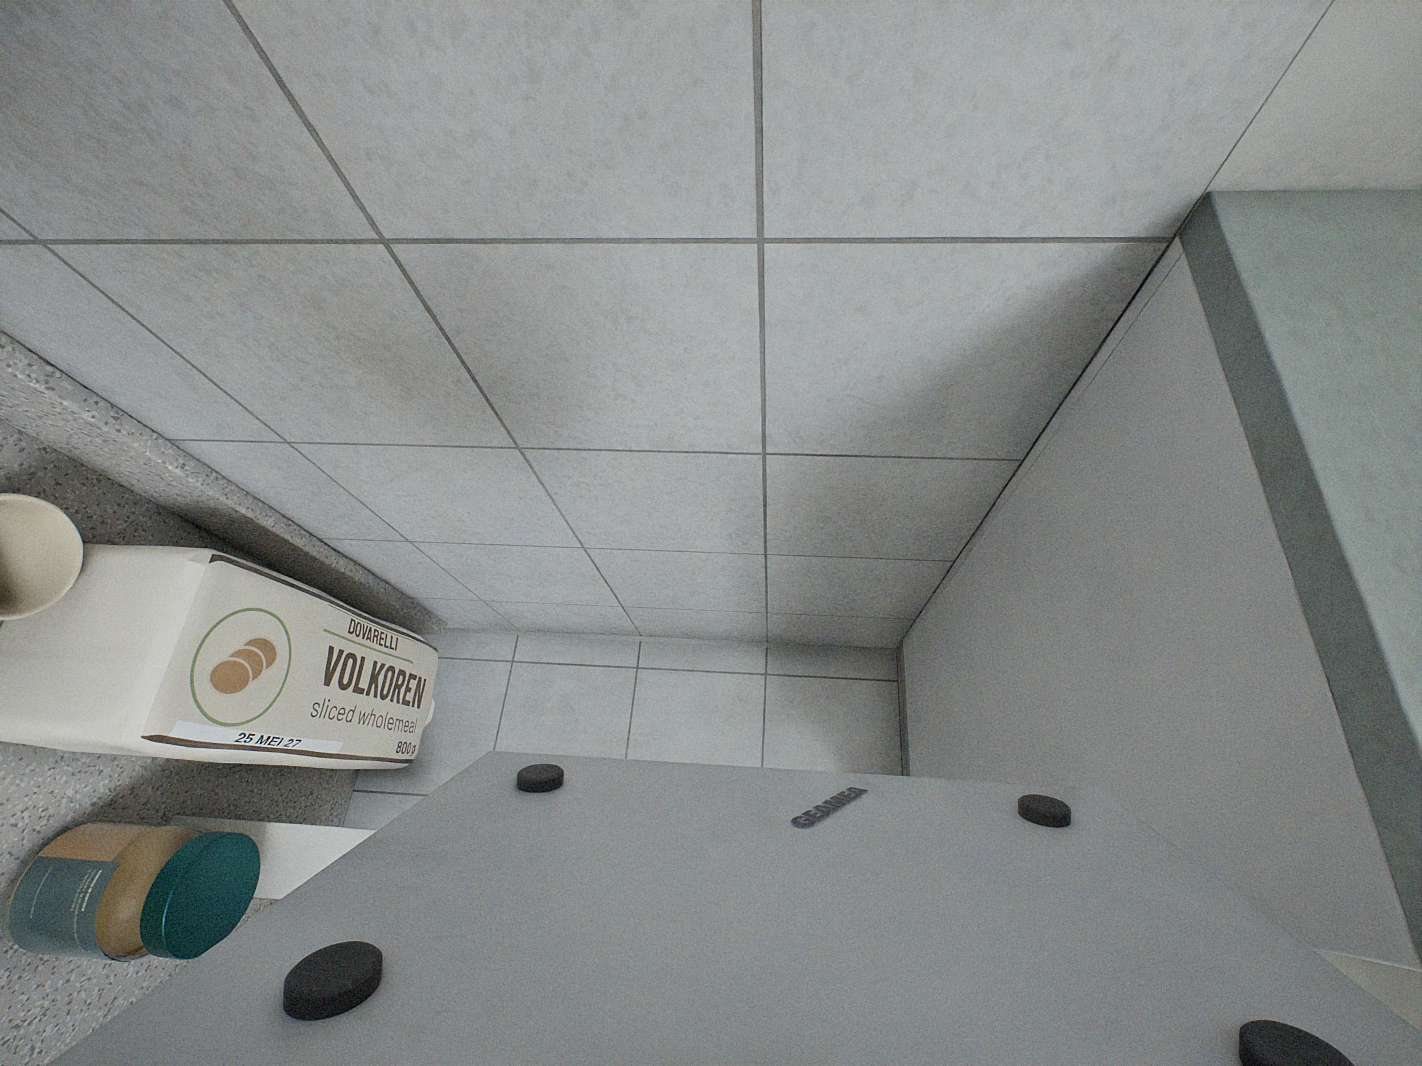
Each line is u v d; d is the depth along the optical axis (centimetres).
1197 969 5.1
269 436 39.4
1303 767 16.6
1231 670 19.4
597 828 7.2
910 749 64.3
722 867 6.4
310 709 44.8
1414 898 13.7
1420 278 19.1
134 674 34.3
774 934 5.4
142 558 37.0
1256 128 19.5
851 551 49.6
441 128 20.9
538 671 74.5
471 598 66.6
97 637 35.1
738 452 37.7
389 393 34.5
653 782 8.6
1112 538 26.6
